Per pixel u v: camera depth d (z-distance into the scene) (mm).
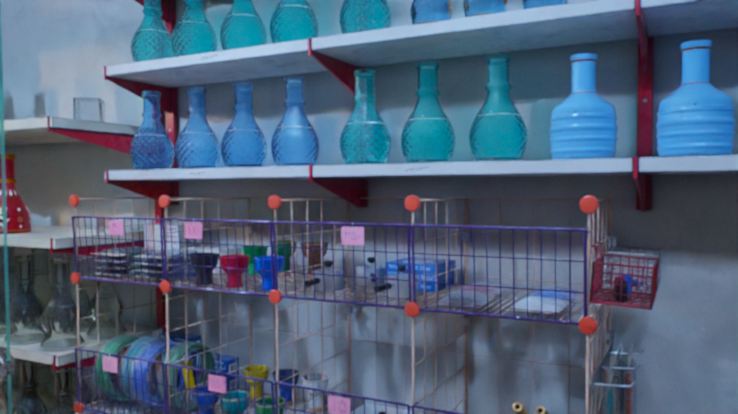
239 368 1905
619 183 1471
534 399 1583
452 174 1369
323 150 1844
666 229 1428
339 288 1538
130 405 1707
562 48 1519
